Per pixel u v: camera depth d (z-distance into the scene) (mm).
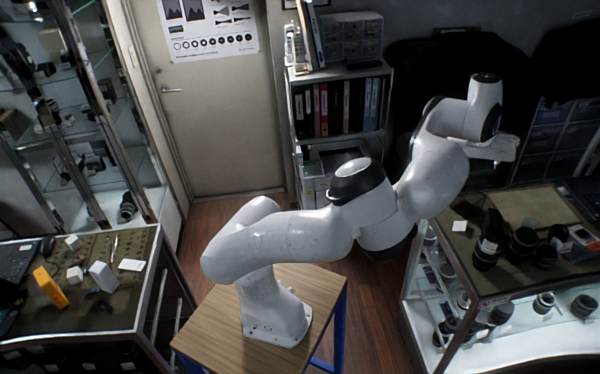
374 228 652
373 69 1674
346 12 1799
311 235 647
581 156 2160
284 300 982
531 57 2047
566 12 1885
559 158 2146
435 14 1842
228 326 1037
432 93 1753
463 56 1774
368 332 1888
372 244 674
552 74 1870
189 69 2161
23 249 1247
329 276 1143
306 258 672
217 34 2044
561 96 1824
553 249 1012
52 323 1021
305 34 1624
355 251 2310
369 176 624
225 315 1065
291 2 1731
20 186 2258
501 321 1325
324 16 1751
